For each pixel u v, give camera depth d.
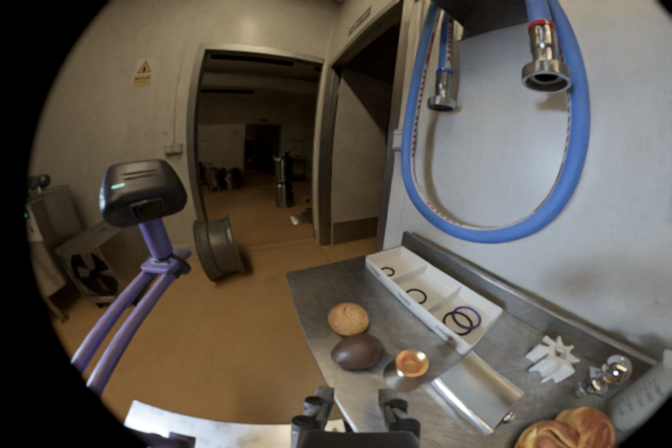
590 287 0.197
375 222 2.156
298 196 3.857
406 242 0.572
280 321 0.858
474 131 0.397
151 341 0.342
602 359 0.106
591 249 0.205
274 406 0.356
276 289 1.126
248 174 6.881
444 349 0.223
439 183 0.516
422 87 0.386
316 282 0.370
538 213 0.235
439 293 0.366
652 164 0.103
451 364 0.193
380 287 0.381
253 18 0.767
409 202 0.635
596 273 0.191
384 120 1.745
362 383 0.161
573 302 0.220
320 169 1.593
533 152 0.290
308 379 0.538
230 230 1.015
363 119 1.607
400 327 0.272
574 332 0.171
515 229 0.267
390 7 0.530
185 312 0.645
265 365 0.549
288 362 0.605
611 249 0.172
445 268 0.445
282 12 0.865
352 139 1.621
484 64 0.323
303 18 0.997
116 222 0.059
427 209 0.425
